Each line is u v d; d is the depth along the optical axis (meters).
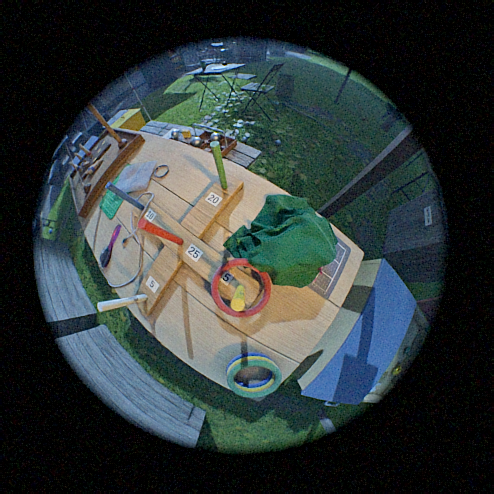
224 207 0.357
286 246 0.265
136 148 0.444
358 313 0.455
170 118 1.535
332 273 0.318
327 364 0.403
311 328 0.296
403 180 1.205
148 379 0.805
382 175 0.321
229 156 0.773
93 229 0.378
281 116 1.431
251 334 0.301
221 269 0.294
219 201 0.344
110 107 2.573
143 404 0.504
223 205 0.344
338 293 0.309
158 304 0.320
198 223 0.335
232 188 0.351
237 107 1.526
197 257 0.319
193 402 0.814
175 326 0.308
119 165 0.424
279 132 1.351
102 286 1.078
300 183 1.210
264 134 1.355
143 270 0.339
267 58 3.033
